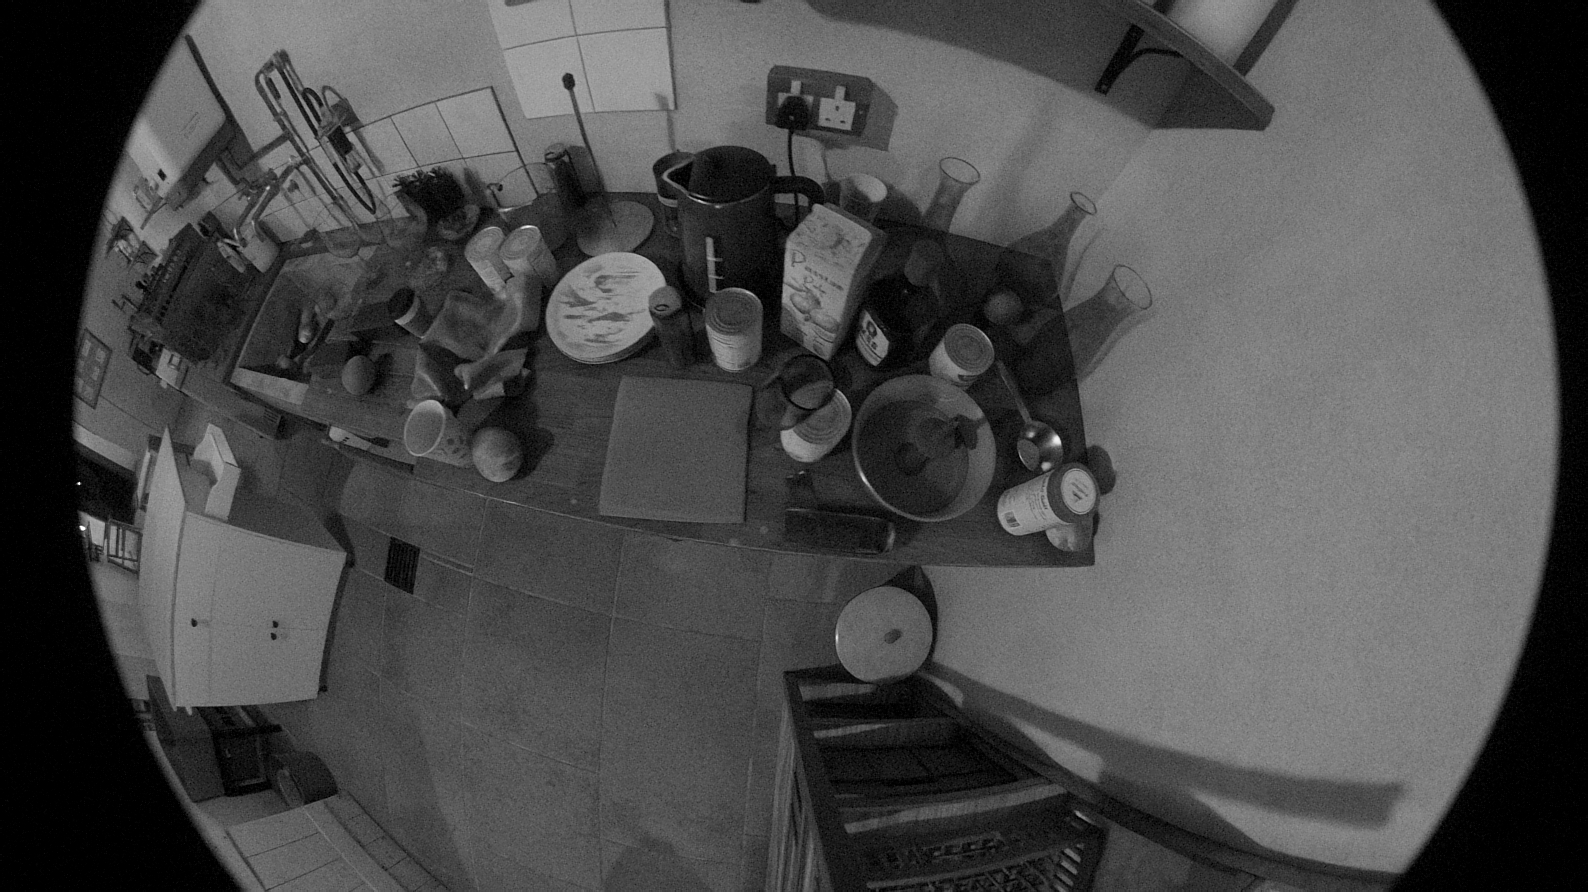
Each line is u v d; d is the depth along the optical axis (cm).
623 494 52.7
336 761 68.2
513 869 76.1
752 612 131.3
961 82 48.3
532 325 56.4
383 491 122.8
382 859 46.6
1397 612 9.9
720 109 56.6
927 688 109.8
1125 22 31.6
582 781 100.0
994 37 40.4
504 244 54.0
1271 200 26.9
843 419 50.0
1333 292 20.6
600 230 67.3
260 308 58.2
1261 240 29.6
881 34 43.2
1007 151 58.0
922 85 50.0
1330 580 18.7
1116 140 49.9
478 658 109.5
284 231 60.1
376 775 74.6
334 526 111.3
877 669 103.3
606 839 92.2
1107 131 49.0
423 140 51.9
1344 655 14.3
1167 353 47.2
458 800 83.6
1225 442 36.1
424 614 110.2
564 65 45.3
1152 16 20.0
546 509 50.9
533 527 130.6
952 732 80.3
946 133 57.3
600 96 51.9
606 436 55.6
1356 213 15.7
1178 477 43.3
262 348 60.9
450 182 58.1
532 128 56.3
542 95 49.7
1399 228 10.8
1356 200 15.2
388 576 111.4
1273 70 19.9
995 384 66.0
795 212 74.4
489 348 57.5
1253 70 23.0
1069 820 39.3
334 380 54.1
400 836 64.3
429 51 35.2
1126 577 49.4
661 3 38.2
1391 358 14.2
